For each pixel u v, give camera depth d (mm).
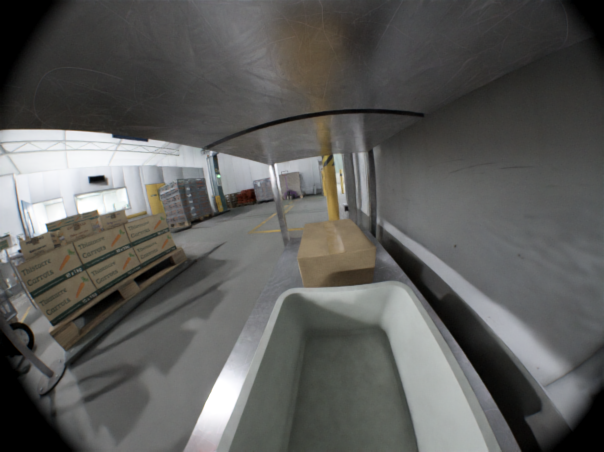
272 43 58
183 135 153
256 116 183
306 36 55
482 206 156
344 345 199
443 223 285
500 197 111
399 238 564
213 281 709
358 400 86
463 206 210
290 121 229
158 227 704
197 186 2809
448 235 265
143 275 588
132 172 2315
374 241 648
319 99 163
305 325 234
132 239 461
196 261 957
